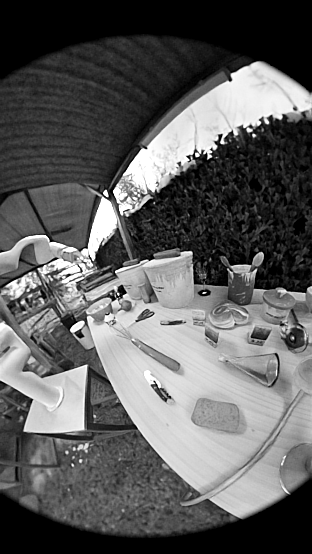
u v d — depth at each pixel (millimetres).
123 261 1643
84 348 1292
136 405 143
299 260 184
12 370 112
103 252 2228
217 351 207
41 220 808
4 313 327
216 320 271
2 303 329
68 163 318
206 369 178
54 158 231
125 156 410
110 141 270
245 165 180
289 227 174
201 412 85
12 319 379
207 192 415
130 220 1083
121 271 598
